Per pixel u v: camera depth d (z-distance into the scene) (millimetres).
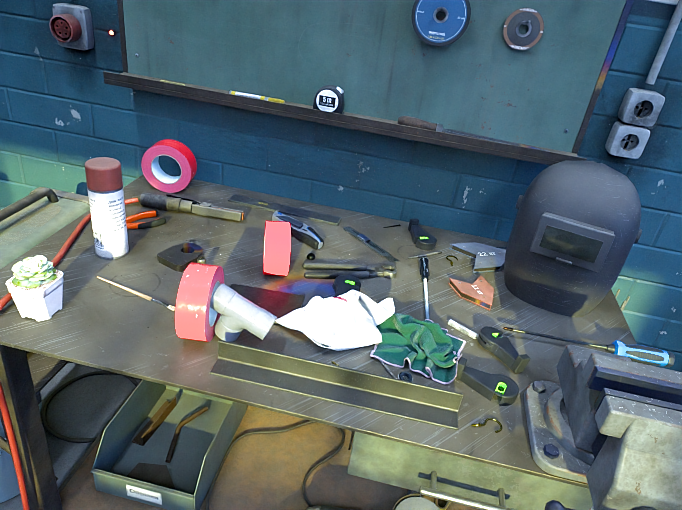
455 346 976
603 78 1159
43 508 1167
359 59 1241
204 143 1456
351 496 1363
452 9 1112
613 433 625
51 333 876
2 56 1450
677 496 612
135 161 1528
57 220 1270
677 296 1404
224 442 1388
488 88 1217
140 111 1451
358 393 841
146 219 1248
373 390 844
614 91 1196
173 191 1383
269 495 1337
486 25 1155
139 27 1306
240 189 1460
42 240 1204
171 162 1506
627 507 631
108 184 1004
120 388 1894
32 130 1546
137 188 1385
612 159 1268
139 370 829
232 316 875
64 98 1477
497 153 1193
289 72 1288
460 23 1120
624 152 1213
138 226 1198
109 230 1051
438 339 961
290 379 848
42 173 1612
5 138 1577
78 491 1282
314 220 1353
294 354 907
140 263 1086
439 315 1061
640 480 616
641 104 1172
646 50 1145
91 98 1458
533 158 1183
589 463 755
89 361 832
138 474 1330
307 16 1218
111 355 850
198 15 1265
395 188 1411
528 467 762
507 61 1182
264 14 1234
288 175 1456
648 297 1422
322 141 1387
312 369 846
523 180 1333
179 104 1417
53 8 1324
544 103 1209
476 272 1223
